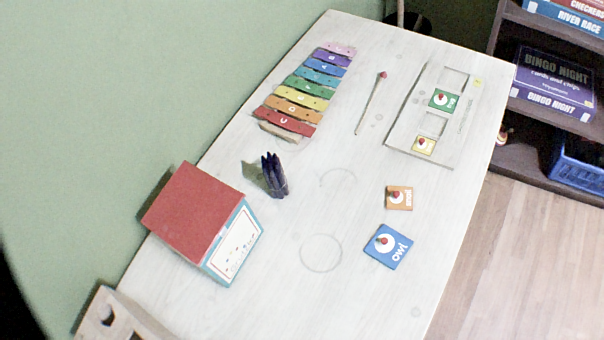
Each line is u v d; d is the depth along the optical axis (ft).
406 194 2.373
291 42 3.304
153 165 2.060
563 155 4.496
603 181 4.502
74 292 1.405
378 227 2.244
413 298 1.960
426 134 2.667
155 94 1.932
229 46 2.494
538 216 4.891
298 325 1.812
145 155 1.968
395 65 3.149
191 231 1.659
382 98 2.911
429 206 2.350
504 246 4.609
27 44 0.967
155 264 1.922
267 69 3.080
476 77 3.048
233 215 1.776
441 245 2.180
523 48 4.564
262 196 2.329
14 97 0.949
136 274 1.848
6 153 0.930
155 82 1.905
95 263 1.610
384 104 2.874
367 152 2.593
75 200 1.433
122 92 1.666
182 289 1.850
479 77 3.055
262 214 2.247
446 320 3.968
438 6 5.046
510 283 4.270
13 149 0.975
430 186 2.443
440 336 3.833
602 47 3.195
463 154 2.613
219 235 1.690
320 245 2.146
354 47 3.185
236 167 2.453
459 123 2.741
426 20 5.017
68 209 1.382
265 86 2.943
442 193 2.413
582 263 4.400
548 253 4.525
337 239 2.179
